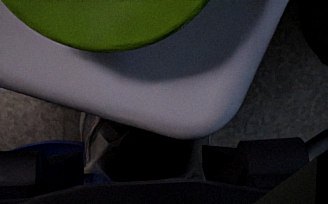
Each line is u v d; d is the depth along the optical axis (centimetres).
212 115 19.8
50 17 16.5
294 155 21.1
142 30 16.7
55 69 19.0
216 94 19.4
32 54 18.8
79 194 17.0
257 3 17.9
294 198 5.7
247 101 41.6
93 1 16.3
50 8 16.4
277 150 21.1
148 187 17.0
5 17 18.2
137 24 16.6
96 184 17.1
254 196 17.1
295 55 39.9
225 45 18.6
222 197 17.1
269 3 18.0
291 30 39.1
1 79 19.3
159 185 17.0
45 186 22.2
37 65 19.0
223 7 18.0
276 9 18.2
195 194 17.0
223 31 18.3
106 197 17.0
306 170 5.9
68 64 18.9
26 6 16.4
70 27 16.7
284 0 18.2
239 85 19.4
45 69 19.0
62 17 16.5
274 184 20.0
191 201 17.1
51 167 23.1
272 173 21.0
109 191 17.0
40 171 21.6
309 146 45.0
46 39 18.6
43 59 18.9
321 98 41.4
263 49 19.0
